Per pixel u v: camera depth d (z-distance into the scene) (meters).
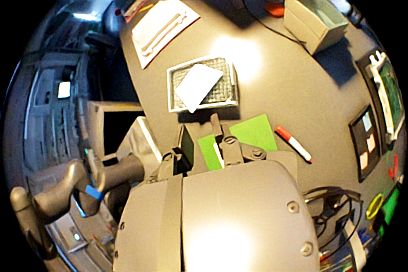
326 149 0.228
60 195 0.191
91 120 0.857
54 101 1.232
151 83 0.443
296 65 0.228
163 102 0.429
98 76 2.143
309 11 0.080
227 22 0.275
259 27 0.241
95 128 0.813
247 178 0.052
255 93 0.295
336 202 0.161
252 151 0.079
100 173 0.413
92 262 0.669
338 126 0.200
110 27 2.136
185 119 0.400
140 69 0.463
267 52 0.255
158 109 0.445
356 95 0.145
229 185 0.052
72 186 0.256
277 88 0.267
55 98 1.257
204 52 0.331
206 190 0.053
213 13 0.283
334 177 0.218
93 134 0.865
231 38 0.286
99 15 2.617
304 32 0.151
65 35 1.082
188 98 0.326
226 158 0.076
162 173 0.083
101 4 1.985
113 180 0.442
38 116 0.821
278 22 0.209
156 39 0.366
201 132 0.383
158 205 0.053
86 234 1.014
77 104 1.275
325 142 0.227
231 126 0.340
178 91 0.340
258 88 0.289
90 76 2.316
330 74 0.183
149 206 0.054
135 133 0.581
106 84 2.227
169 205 0.050
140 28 0.387
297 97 0.247
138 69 0.469
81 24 1.427
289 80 0.248
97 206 0.348
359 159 0.152
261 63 0.270
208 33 0.310
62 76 1.319
